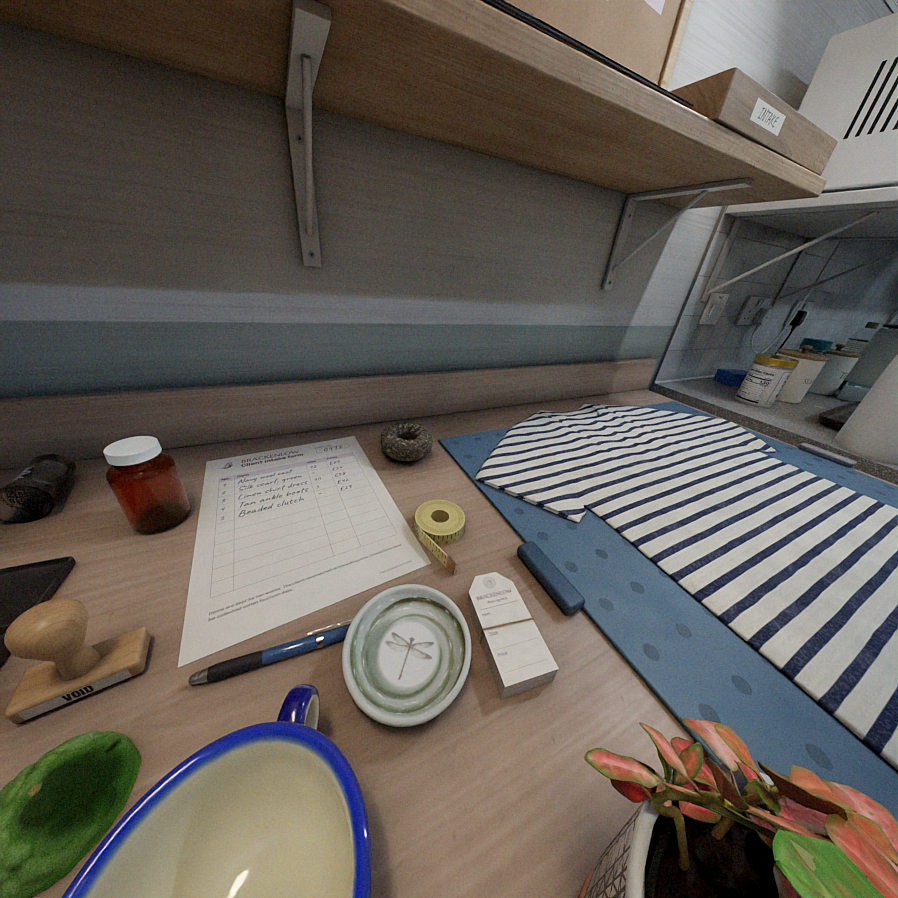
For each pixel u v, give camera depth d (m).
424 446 0.476
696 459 0.569
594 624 0.291
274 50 0.283
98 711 0.209
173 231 0.388
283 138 0.393
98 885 0.116
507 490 0.445
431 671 0.238
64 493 0.377
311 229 0.428
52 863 0.151
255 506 0.385
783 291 1.060
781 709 0.240
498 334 0.661
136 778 0.185
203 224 0.396
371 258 0.495
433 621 0.269
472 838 0.176
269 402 0.504
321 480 0.440
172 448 0.475
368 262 0.495
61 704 0.206
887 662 0.274
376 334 0.551
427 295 0.559
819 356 0.870
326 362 0.536
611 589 0.320
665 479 0.501
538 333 0.706
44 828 0.153
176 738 0.201
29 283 0.357
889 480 0.610
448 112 0.367
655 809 0.113
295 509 0.386
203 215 0.393
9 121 0.306
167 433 0.463
